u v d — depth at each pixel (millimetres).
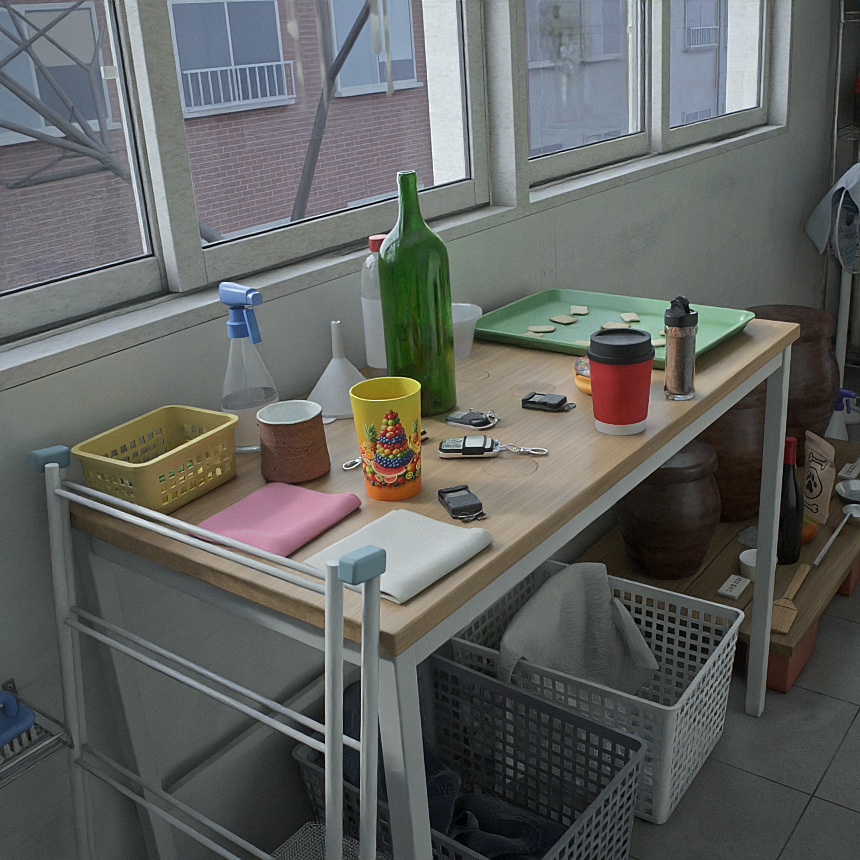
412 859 1005
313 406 1233
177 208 1359
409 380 1151
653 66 2449
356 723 1612
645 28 2428
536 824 1655
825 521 2406
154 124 1307
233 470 1229
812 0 3051
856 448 2820
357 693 1657
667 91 2482
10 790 1234
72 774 1216
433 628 963
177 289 1393
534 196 2027
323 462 1215
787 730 1915
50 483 1120
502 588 1056
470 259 1828
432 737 1824
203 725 1489
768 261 3117
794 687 2037
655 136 2508
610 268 2271
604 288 2265
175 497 1183
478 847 1600
